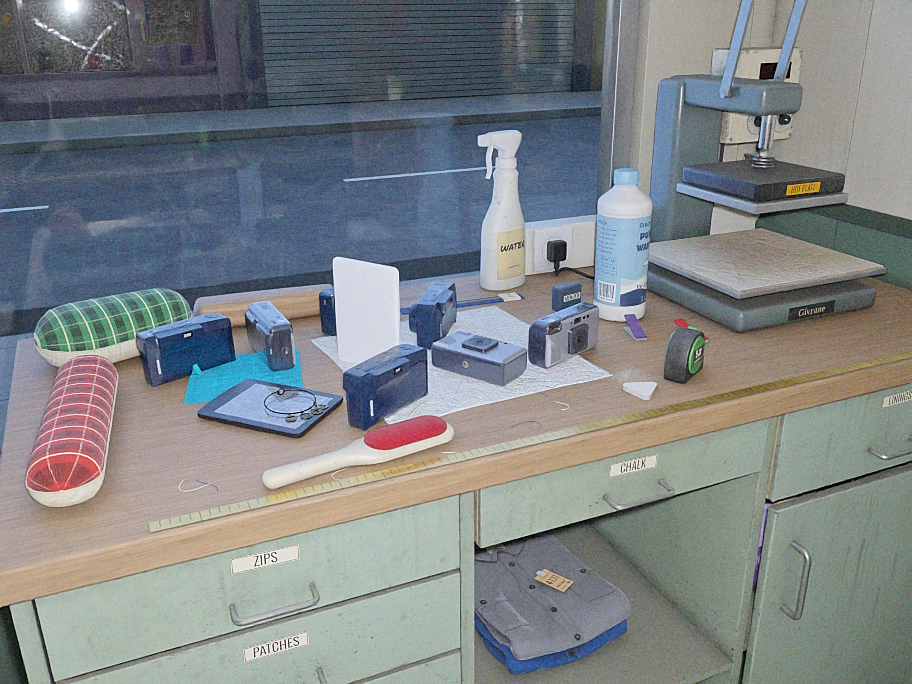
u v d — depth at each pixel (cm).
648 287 152.1
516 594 144.0
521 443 99.7
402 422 99.6
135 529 84.0
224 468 95.1
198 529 84.6
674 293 145.4
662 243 155.4
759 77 154.4
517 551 155.0
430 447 99.2
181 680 92.4
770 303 134.5
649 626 142.2
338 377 118.5
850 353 124.8
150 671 90.4
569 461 101.7
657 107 156.7
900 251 155.7
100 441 92.1
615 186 133.4
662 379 116.7
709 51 170.6
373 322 117.5
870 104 156.7
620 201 131.3
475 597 142.2
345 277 117.7
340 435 102.2
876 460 130.4
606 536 165.3
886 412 127.4
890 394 126.3
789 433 119.9
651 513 149.3
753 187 131.5
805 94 170.3
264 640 95.1
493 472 97.5
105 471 94.7
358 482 91.8
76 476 85.9
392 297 114.2
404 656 104.4
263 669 96.4
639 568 155.9
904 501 135.5
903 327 134.7
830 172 138.6
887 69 152.3
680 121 152.4
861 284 143.2
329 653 99.5
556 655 133.3
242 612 92.6
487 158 146.4
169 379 117.0
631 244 133.0
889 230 156.9
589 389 113.9
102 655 87.4
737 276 135.9
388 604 100.6
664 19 164.0
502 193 149.5
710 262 143.5
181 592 88.7
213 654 92.9
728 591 132.4
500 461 97.4
